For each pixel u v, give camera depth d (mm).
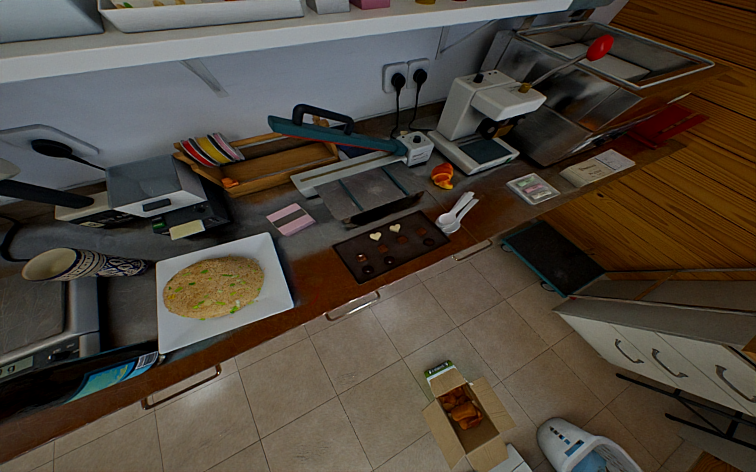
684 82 415
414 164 605
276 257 429
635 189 924
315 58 439
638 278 1141
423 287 1271
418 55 531
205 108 439
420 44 506
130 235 467
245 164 570
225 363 1038
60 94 333
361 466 881
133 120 406
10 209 443
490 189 583
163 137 457
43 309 340
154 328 379
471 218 531
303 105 320
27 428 308
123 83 352
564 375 1076
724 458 841
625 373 1092
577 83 445
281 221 478
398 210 534
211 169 492
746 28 539
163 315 369
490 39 577
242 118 491
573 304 1186
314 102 531
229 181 469
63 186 464
